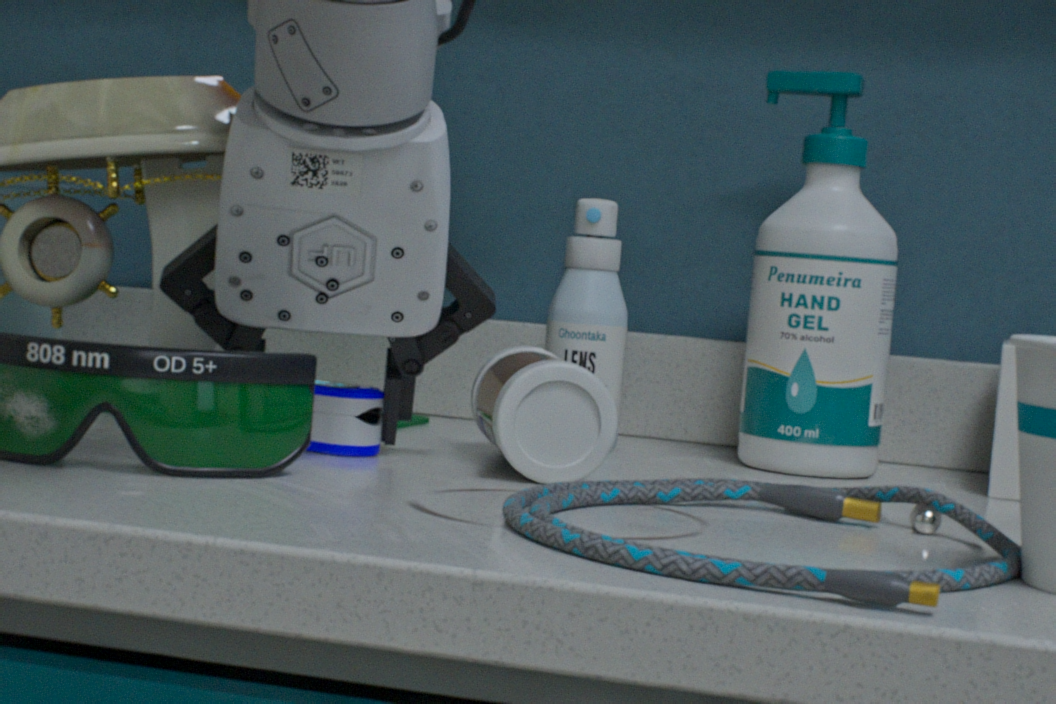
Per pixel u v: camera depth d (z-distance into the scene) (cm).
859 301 82.8
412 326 74.4
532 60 100.0
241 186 70.4
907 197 95.3
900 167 95.3
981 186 94.3
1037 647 48.5
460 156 101.2
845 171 84.6
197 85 84.7
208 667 103.9
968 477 89.2
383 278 73.0
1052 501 56.0
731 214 97.6
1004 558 58.3
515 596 52.1
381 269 72.7
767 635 50.3
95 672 57.0
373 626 53.2
